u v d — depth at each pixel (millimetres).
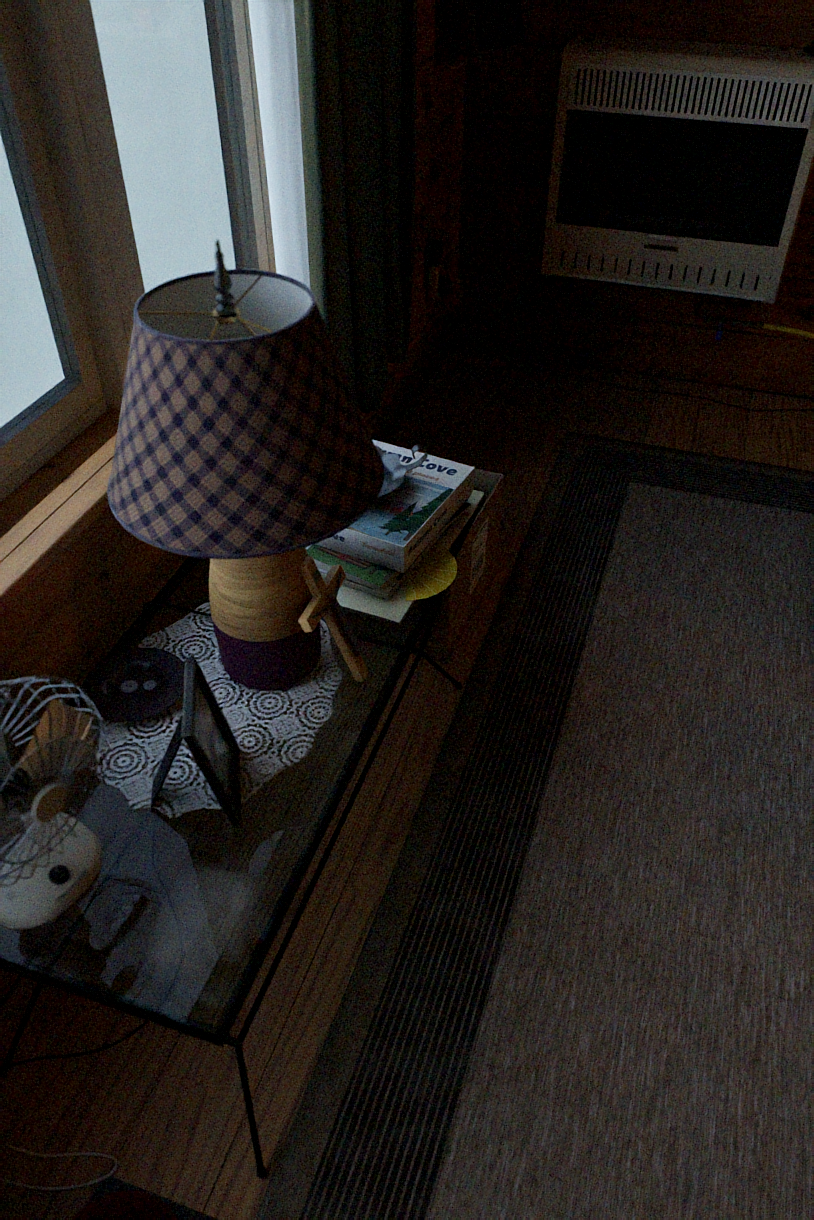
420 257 2662
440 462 1626
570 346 3021
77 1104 1326
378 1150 1276
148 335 983
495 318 3042
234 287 1125
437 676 1972
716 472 2557
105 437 1451
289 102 1472
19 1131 1299
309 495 1051
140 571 1558
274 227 1620
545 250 2653
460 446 2670
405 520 1496
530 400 2875
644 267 2595
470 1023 1408
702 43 2370
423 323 2830
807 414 2810
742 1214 1218
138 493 1060
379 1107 1317
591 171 2625
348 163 1682
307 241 1610
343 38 1551
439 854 1633
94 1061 1371
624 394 2904
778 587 2185
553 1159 1267
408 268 2079
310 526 1063
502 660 2000
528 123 2642
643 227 2540
